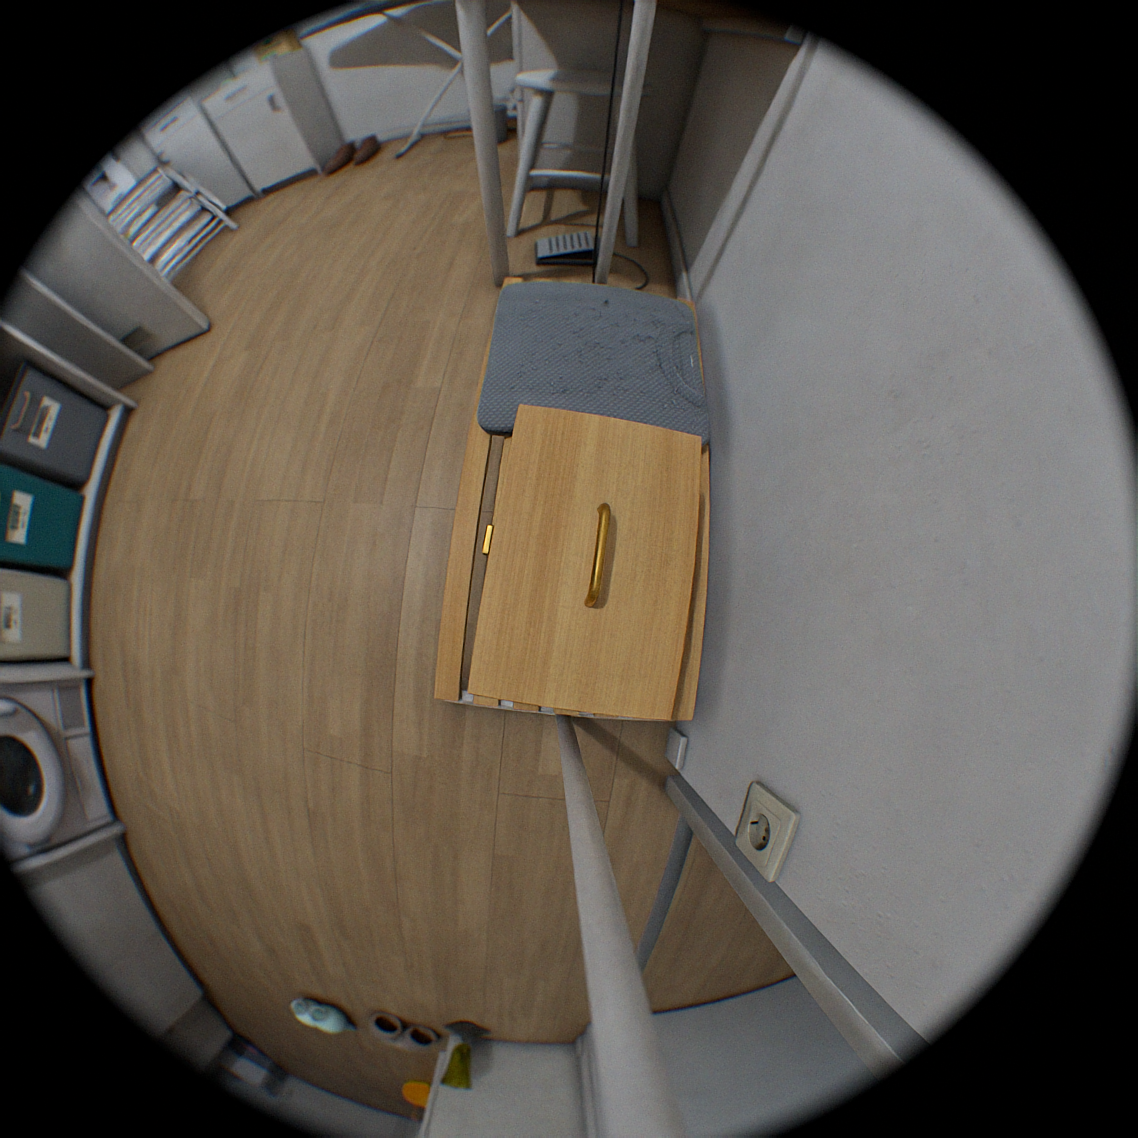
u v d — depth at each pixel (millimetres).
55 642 419
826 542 263
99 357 431
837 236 165
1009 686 74
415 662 573
